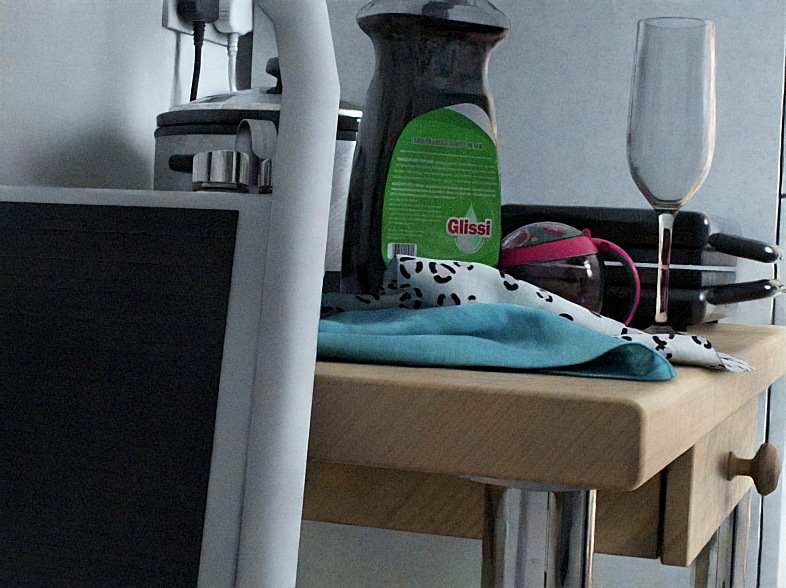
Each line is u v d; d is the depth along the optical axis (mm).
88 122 1301
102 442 636
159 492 624
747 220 1393
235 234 630
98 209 653
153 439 627
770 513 1392
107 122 1332
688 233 1129
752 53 1389
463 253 1003
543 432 601
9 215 668
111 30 1329
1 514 646
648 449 593
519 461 604
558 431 598
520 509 636
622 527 827
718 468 916
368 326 758
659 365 673
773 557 1391
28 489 643
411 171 977
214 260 629
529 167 1463
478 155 1004
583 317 782
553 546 634
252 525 597
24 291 659
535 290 773
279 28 620
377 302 784
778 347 1137
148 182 1408
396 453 622
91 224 652
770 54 1383
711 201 1404
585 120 1444
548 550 634
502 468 607
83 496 634
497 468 607
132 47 1366
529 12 1461
